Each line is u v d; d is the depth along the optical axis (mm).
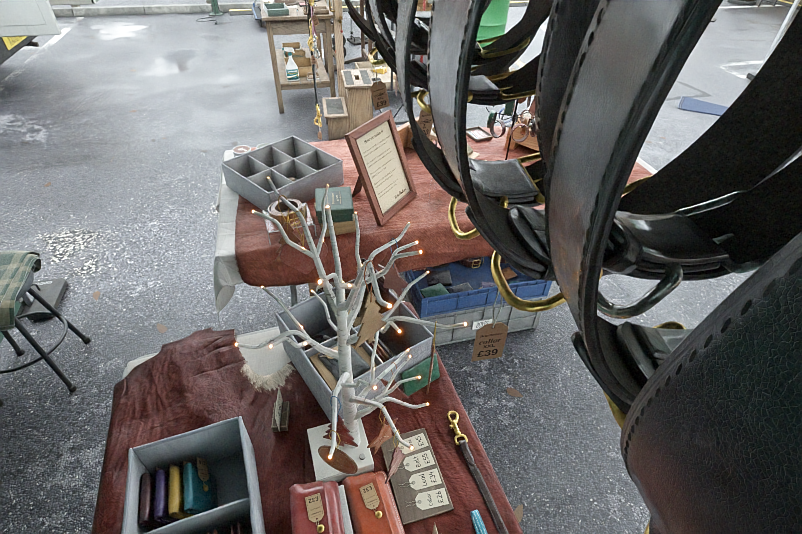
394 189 1573
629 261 146
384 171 1526
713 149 225
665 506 87
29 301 2195
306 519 751
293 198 1570
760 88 212
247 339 1145
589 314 99
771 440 59
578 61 95
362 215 1568
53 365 1777
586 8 104
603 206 83
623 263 147
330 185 1675
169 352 1104
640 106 73
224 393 1021
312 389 1003
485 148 1979
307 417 981
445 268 2162
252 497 736
